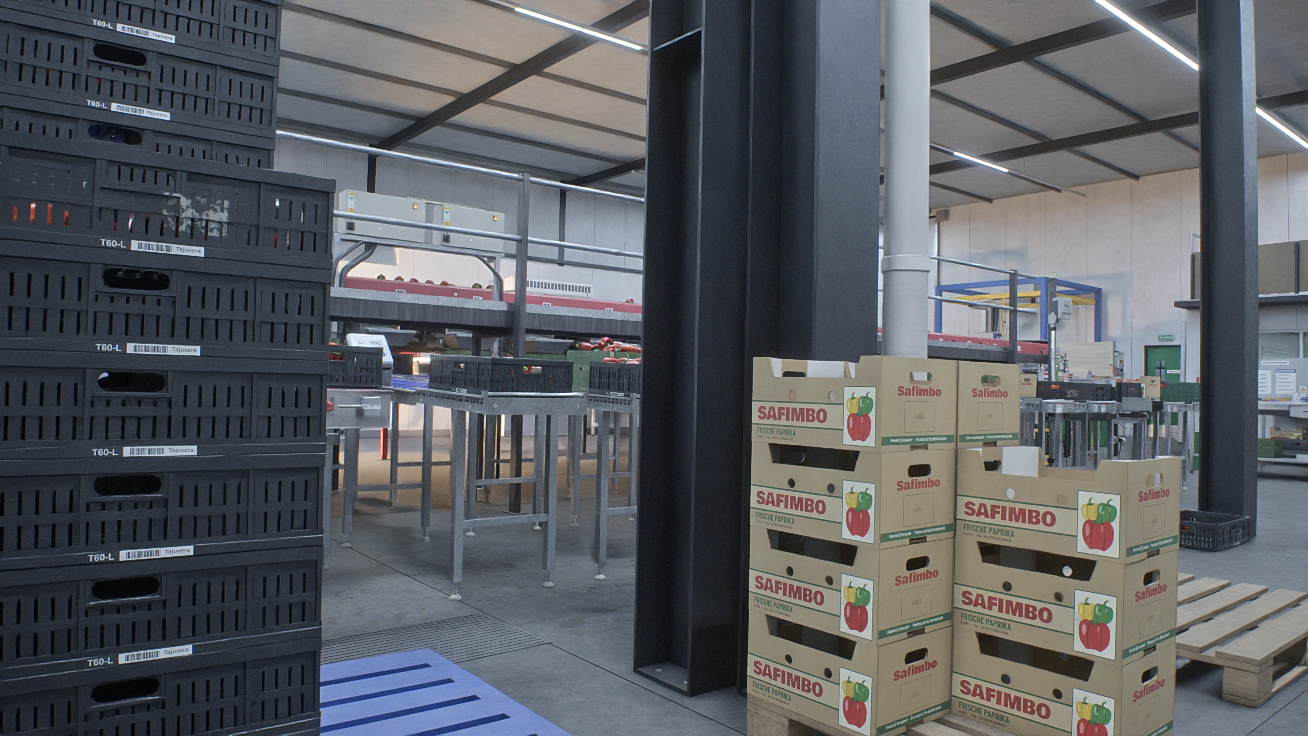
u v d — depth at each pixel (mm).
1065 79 13552
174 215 1331
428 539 4995
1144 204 19449
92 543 1261
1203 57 5855
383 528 5327
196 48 1715
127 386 1645
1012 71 13432
